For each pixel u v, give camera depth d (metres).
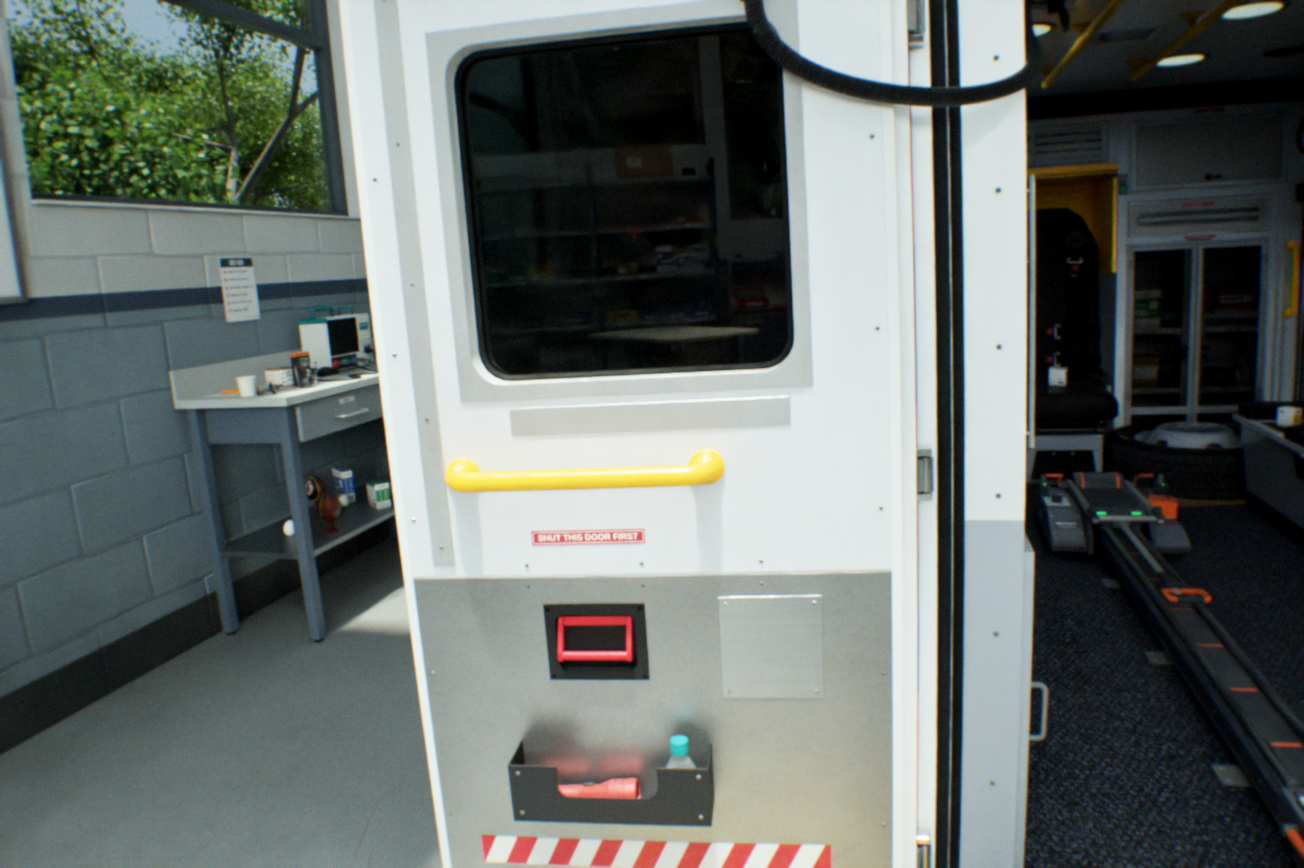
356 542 3.879
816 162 1.128
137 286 2.745
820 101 1.113
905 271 1.185
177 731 2.363
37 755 2.256
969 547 1.357
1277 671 2.269
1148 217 4.384
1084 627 2.648
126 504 2.694
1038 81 3.864
